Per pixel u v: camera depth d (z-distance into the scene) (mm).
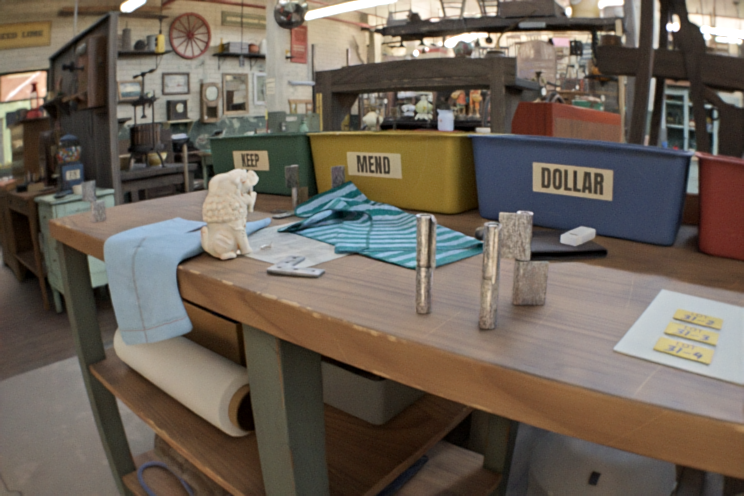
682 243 656
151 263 607
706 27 6710
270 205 999
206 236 595
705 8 5904
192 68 6979
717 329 348
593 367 313
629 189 645
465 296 462
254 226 725
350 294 474
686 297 428
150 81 6478
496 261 353
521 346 353
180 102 6761
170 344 894
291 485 544
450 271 540
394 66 1303
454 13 9286
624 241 669
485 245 371
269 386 520
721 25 6587
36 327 2498
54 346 2269
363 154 942
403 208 921
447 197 850
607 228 686
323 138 1000
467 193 876
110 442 1083
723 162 533
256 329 511
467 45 5161
